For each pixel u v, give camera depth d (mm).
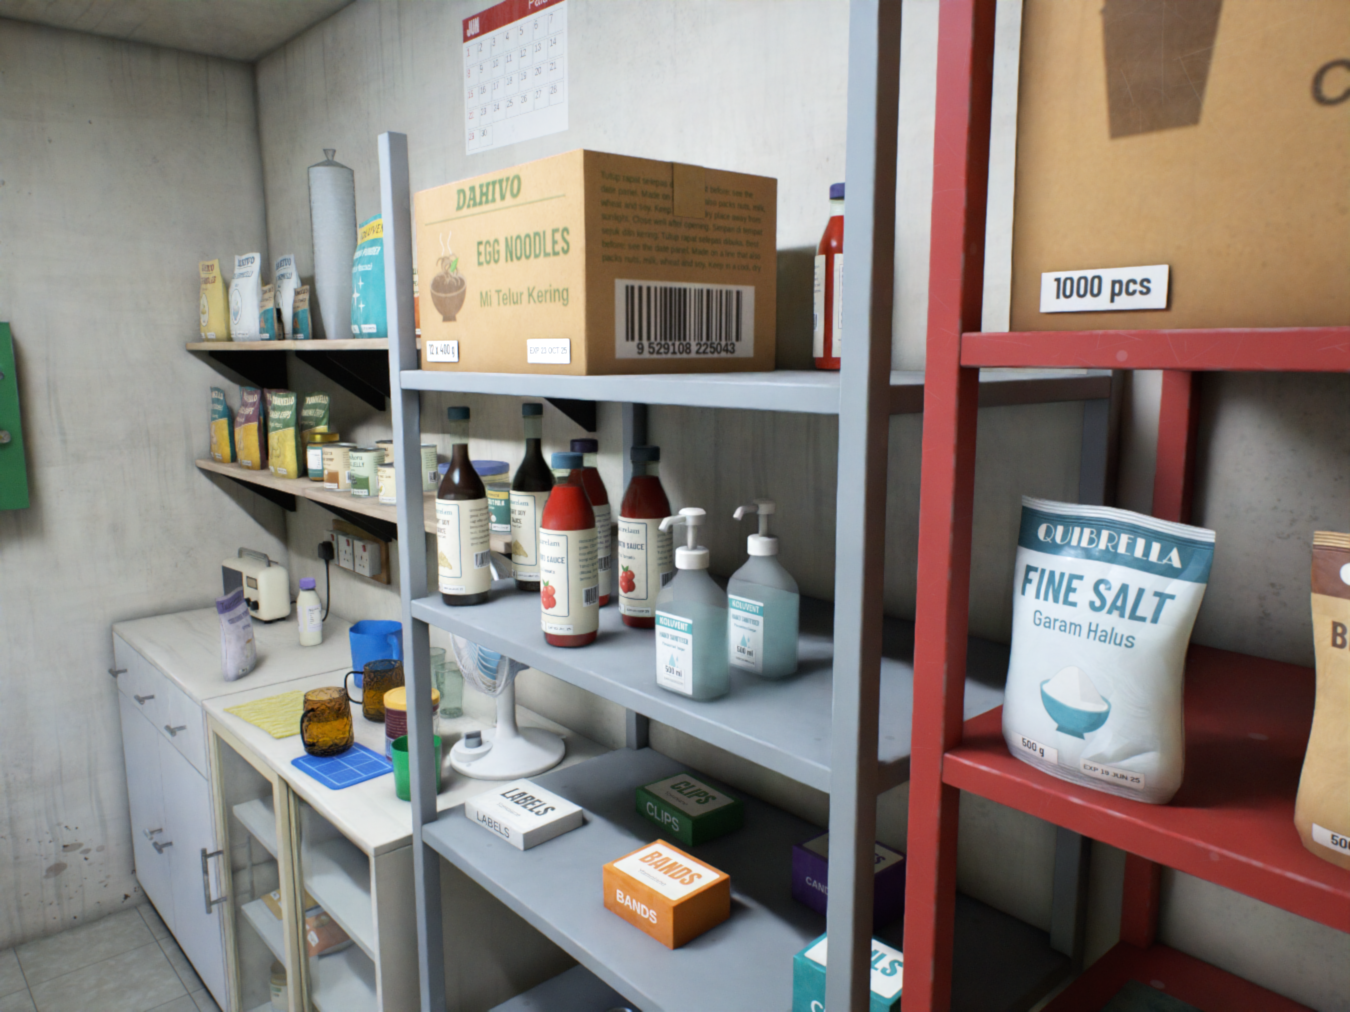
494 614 1348
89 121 2570
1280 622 980
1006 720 749
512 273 1167
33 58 2474
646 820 1496
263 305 2357
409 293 1369
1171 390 1003
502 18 1871
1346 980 970
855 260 768
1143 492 1067
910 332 1267
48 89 2503
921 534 750
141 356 2716
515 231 1153
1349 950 966
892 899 1222
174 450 2800
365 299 1935
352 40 2348
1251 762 740
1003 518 1196
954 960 1152
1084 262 664
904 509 1304
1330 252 553
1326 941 980
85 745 2738
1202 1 590
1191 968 1056
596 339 1080
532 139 1843
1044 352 663
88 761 2748
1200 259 607
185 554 2852
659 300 1129
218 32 2539
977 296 715
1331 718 589
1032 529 744
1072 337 647
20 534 2577
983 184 703
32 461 2575
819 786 861
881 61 736
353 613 2719
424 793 1479
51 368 2579
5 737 2609
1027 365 673
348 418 2602
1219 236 597
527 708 2080
